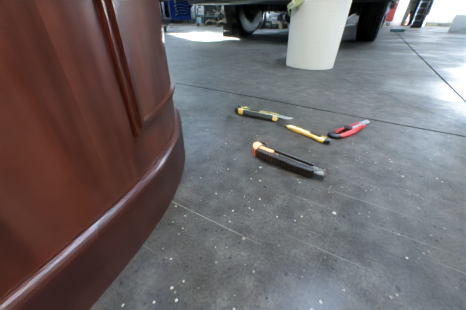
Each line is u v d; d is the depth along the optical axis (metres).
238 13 3.367
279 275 0.259
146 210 0.287
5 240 0.153
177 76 1.115
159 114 0.308
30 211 0.164
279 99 0.817
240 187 0.394
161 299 0.235
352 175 0.427
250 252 0.285
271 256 0.280
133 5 0.233
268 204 0.359
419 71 1.287
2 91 0.136
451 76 1.177
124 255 0.259
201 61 1.496
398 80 1.096
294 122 0.639
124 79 0.222
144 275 0.257
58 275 0.186
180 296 0.238
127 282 0.250
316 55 1.248
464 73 1.244
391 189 0.392
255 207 0.353
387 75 1.191
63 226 0.190
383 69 1.333
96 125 0.202
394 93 0.903
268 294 0.241
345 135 0.551
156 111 0.289
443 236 0.308
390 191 0.388
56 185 0.178
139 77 0.254
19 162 0.151
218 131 0.584
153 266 0.267
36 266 0.177
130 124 0.247
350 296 0.240
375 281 0.254
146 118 0.268
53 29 0.155
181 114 0.682
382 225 0.323
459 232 0.314
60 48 0.161
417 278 0.258
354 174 0.429
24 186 0.157
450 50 2.160
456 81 1.083
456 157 0.486
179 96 0.835
